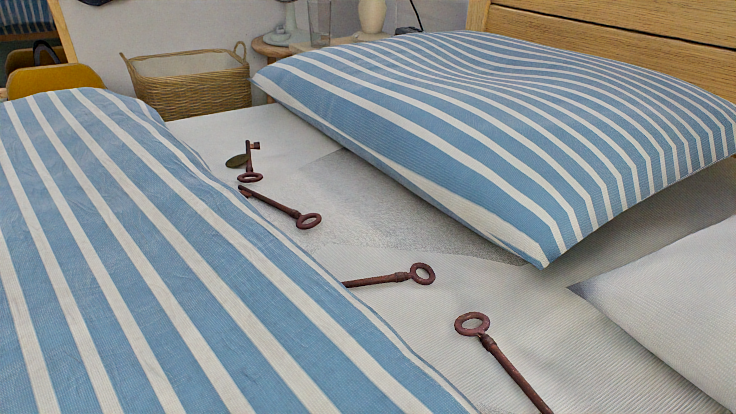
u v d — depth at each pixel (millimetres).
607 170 491
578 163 486
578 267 501
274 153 720
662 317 340
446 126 538
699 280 344
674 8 799
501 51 798
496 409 354
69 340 314
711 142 599
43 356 303
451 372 381
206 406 273
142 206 425
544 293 465
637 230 564
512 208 447
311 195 613
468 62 778
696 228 571
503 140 506
